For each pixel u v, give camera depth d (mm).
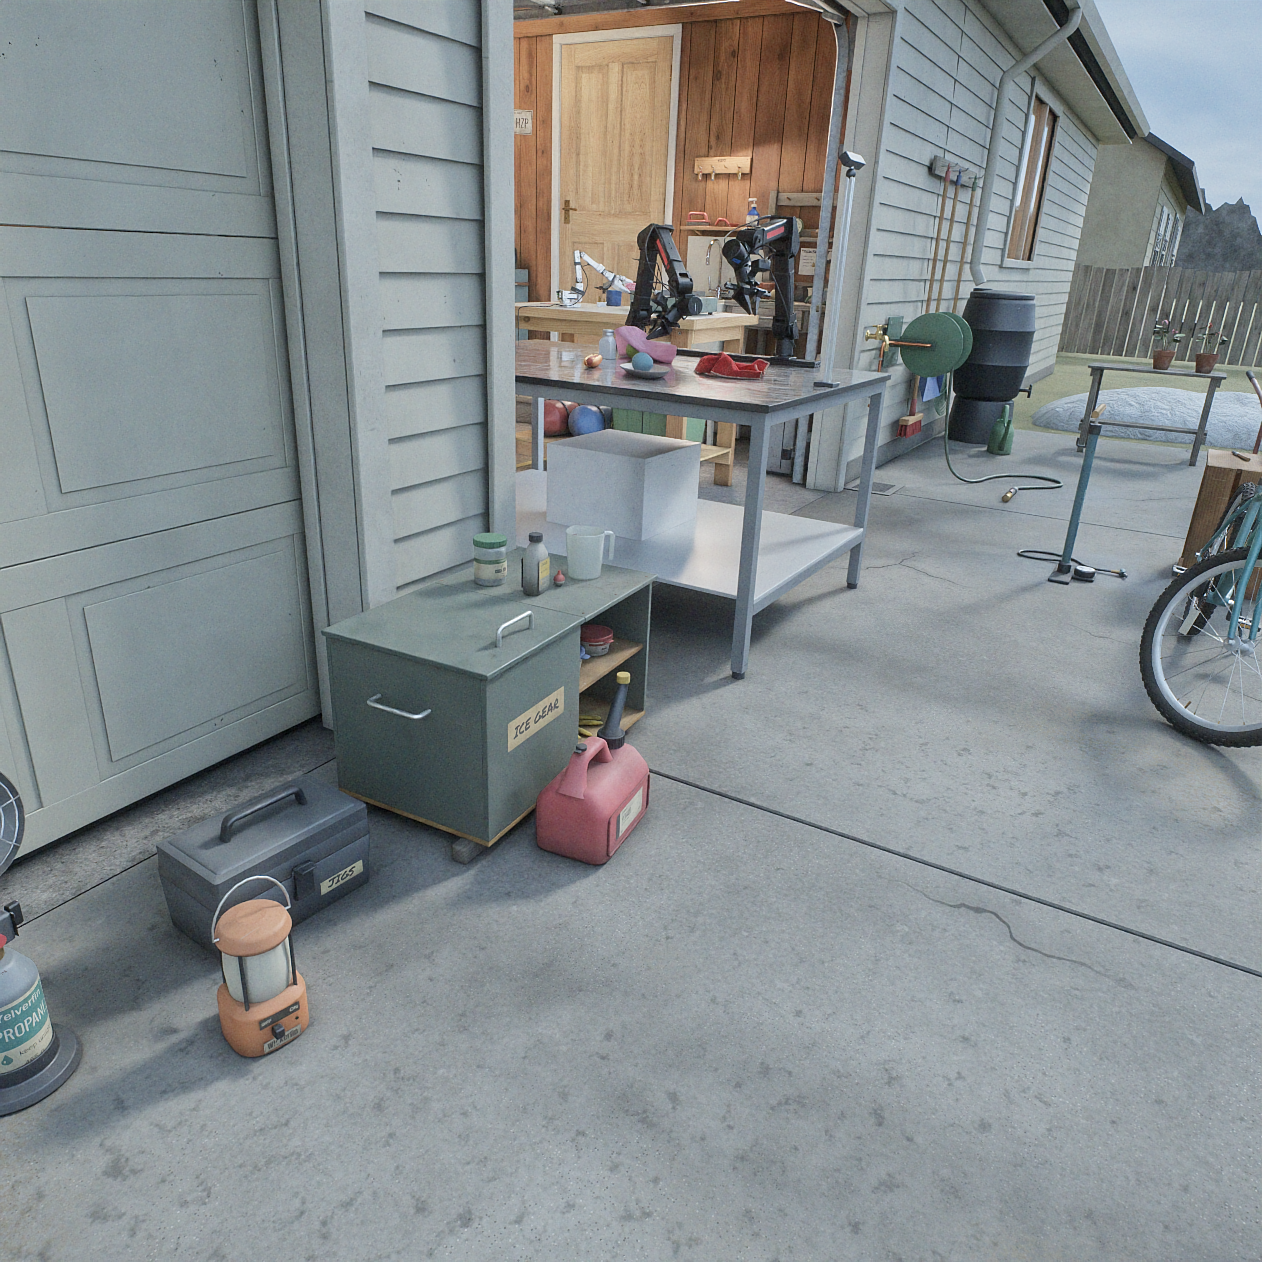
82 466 1646
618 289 4590
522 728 1794
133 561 1768
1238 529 2788
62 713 1714
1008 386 6234
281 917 1326
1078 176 9678
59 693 1701
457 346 2190
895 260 4951
